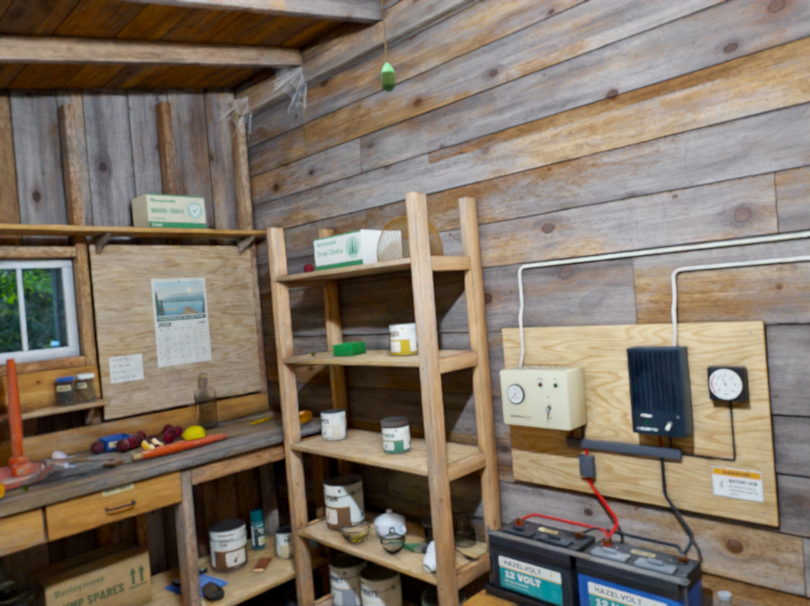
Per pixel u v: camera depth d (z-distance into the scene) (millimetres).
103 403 2683
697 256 1780
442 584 2090
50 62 2232
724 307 1734
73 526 2148
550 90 2077
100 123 2941
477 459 2248
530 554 1946
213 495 3253
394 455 2355
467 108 2330
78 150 2865
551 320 2127
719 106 1710
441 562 2086
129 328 2889
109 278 2836
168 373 3011
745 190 1681
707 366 1759
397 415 2703
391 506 2773
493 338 2314
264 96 3191
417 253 2073
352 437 2730
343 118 2834
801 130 1581
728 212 1712
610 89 1927
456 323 2429
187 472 2463
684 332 1798
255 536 3119
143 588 2626
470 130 2322
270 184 3283
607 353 1971
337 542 2517
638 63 1863
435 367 2104
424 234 2100
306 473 3212
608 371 1973
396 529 2493
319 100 2947
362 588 2552
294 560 2715
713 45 1712
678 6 1769
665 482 1859
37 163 2740
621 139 1912
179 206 2914
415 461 2244
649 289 1882
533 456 2195
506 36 2190
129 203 3020
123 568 2573
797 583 1650
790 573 1661
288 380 2701
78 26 2190
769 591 1705
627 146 1907
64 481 2213
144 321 2940
